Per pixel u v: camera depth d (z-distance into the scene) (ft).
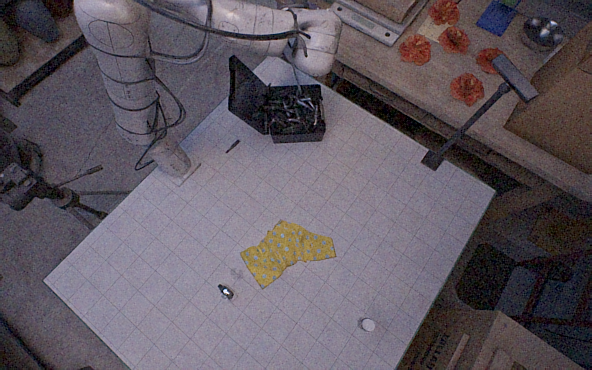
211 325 3.023
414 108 3.990
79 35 7.308
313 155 3.664
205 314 3.058
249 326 3.021
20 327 5.485
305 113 3.659
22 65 6.999
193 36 7.816
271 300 3.104
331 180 3.554
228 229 3.354
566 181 3.290
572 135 3.086
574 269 5.850
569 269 5.134
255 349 2.952
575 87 2.734
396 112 6.178
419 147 3.703
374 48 3.912
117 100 1.992
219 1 1.489
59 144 6.748
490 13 3.991
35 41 7.242
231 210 3.428
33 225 6.124
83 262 3.230
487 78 3.754
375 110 6.270
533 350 3.285
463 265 5.714
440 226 3.369
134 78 1.758
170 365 2.904
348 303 3.096
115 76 1.725
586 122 2.906
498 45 3.933
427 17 4.095
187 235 3.330
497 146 3.475
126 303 3.092
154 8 1.176
